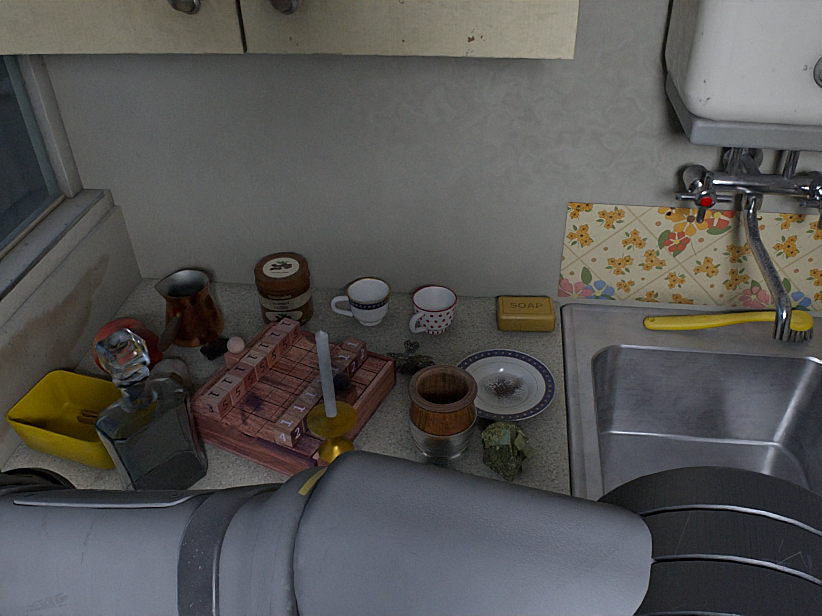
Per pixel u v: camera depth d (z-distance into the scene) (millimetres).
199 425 890
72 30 687
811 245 1017
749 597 159
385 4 637
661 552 177
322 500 196
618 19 873
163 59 980
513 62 923
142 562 218
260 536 200
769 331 1064
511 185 1028
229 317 1119
